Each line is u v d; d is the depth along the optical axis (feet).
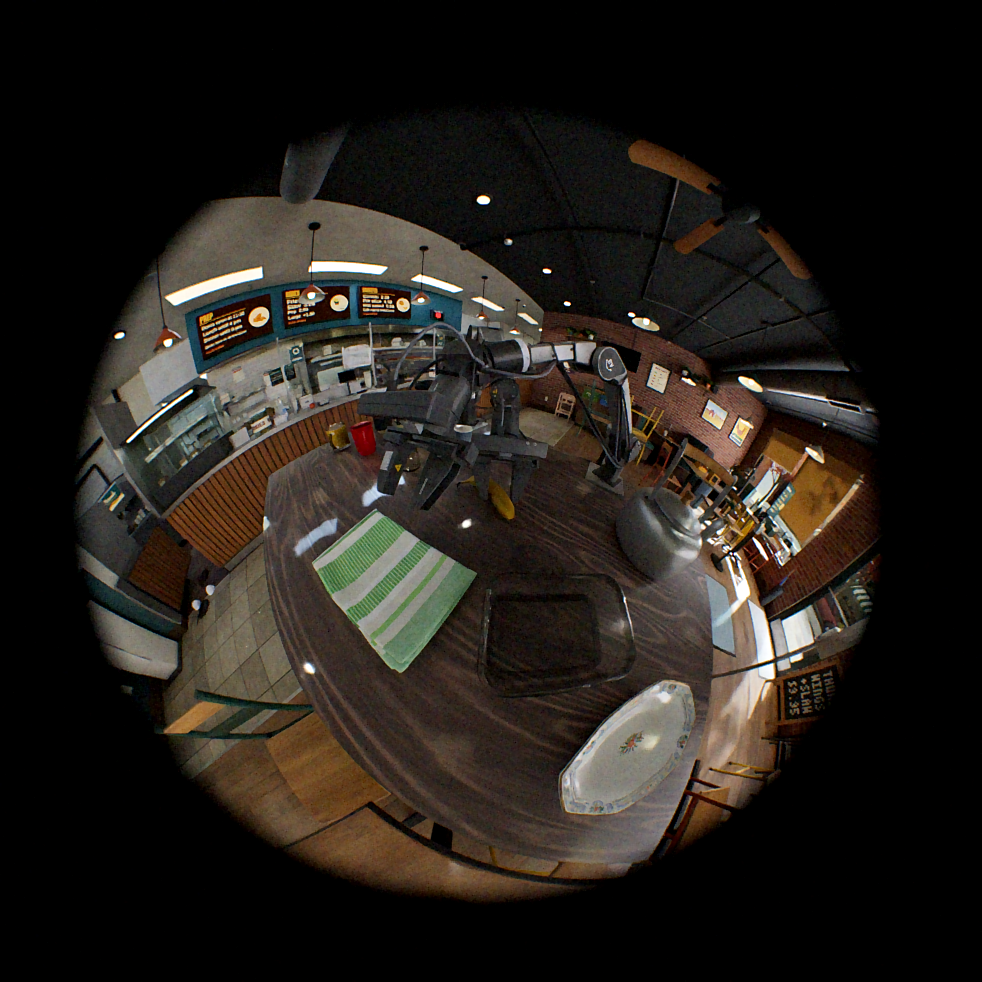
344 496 1.168
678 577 0.731
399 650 0.487
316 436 3.783
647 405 8.989
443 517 1.095
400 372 10.248
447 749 0.226
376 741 0.194
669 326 3.440
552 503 1.255
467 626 0.640
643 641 0.496
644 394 8.699
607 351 0.596
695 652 0.313
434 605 0.657
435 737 0.263
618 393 0.799
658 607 0.614
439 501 1.199
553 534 1.041
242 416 3.824
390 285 4.859
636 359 7.412
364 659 0.458
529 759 0.185
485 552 0.930
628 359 7.825
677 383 6.293
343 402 3.966
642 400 9.070
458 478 1.406
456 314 9.536
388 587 0.699
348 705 0.281
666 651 0.406
